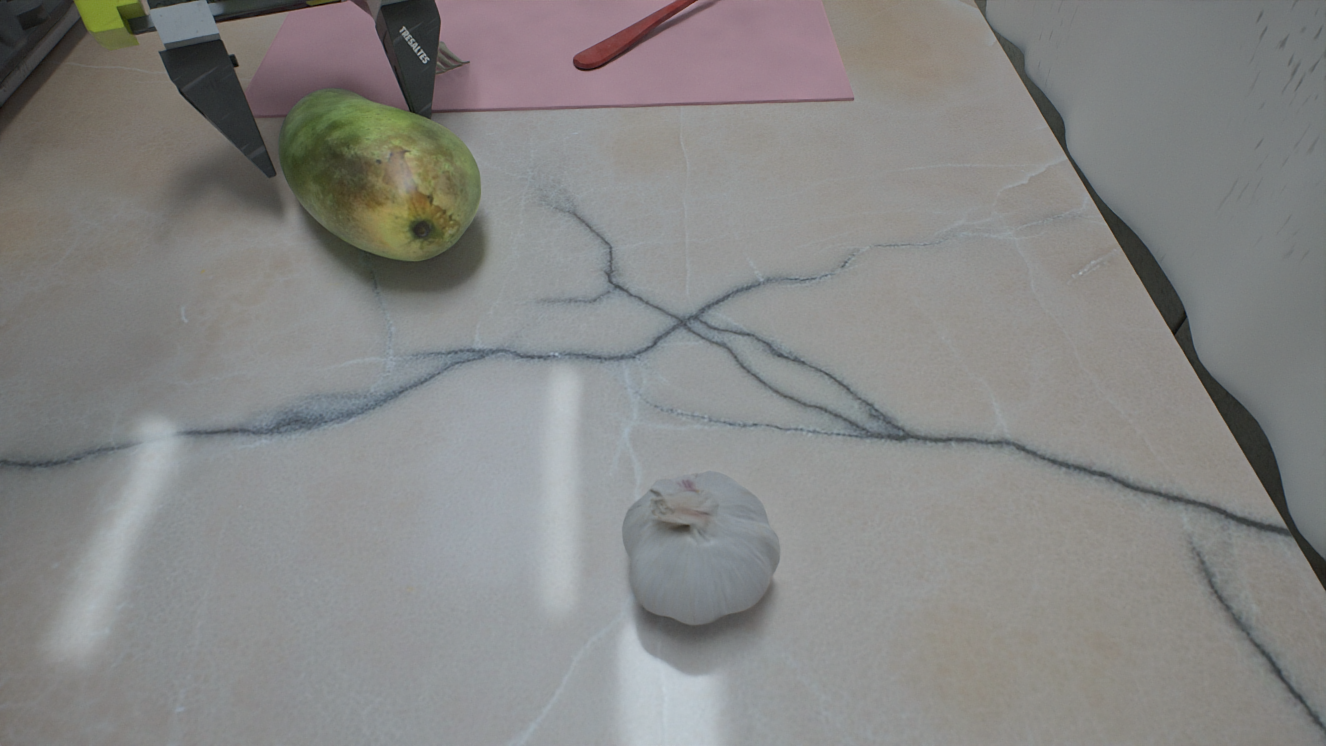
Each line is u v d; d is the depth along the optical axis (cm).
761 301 37.1
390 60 41.5
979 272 38.2
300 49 51.5
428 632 27.1
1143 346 35.1
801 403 33.3
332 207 34.9
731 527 25.0
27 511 30.2
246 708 25.6
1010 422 32.6
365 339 35.7
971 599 27.8
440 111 47.1
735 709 25.5
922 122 46.2
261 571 28.6
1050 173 43.1
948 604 27.6
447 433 32.4
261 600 27.9
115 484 30.9
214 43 36.3
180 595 28.0
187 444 32.1
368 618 27.5
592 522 29.8
